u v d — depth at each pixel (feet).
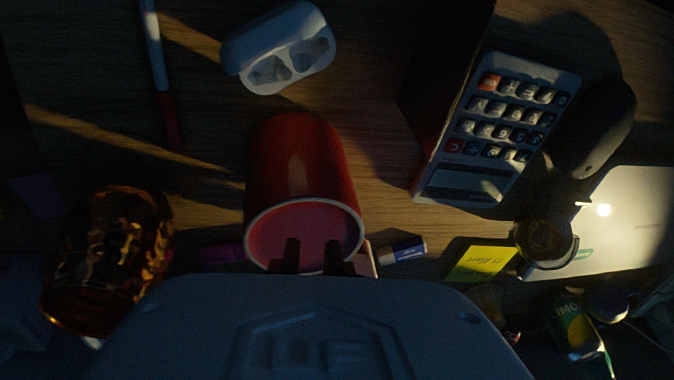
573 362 1.673
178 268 1.131
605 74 0.953
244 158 0.976
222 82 0.820
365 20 0.772
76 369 1.745
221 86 0.826
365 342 0.258
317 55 0.685
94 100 0.795
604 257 1.560
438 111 0.709
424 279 1.554
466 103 0.908
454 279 1.537
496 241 1.438
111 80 0.771
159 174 0.969
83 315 0.824
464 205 1.184
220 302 0.296
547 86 0.905
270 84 0.695
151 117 0.851
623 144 1.163
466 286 1.658
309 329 0.270
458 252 1.449
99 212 0.770
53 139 0.842
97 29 0.692
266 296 0.311
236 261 1.277
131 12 0.684
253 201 0.715
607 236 1.432
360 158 1.036
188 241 1.169
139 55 0.746
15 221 1.530
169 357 0.222
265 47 0.557
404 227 1.285
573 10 0.811
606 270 1.661
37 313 1.619
